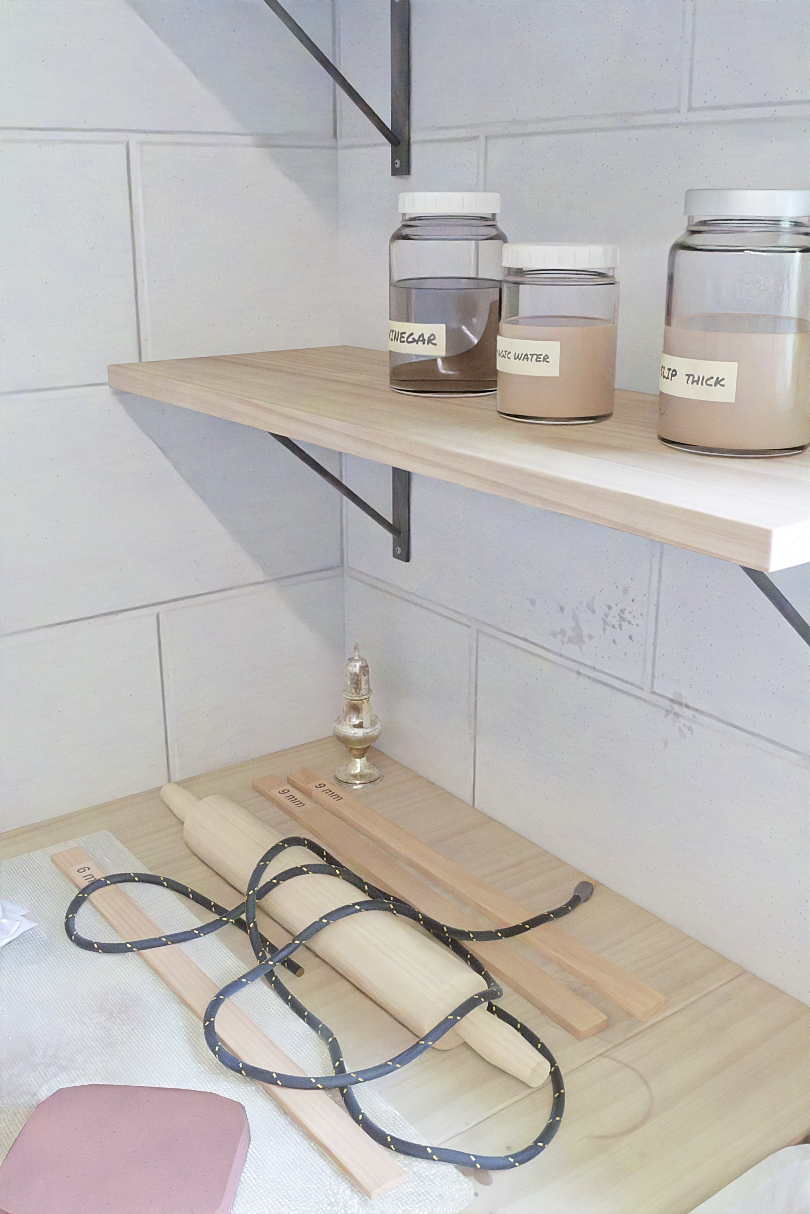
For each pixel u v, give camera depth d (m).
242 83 1.010
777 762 0.806
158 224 0.999
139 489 1.051
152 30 0.952
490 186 0.926
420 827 1.061
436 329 0.787
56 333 0.971
